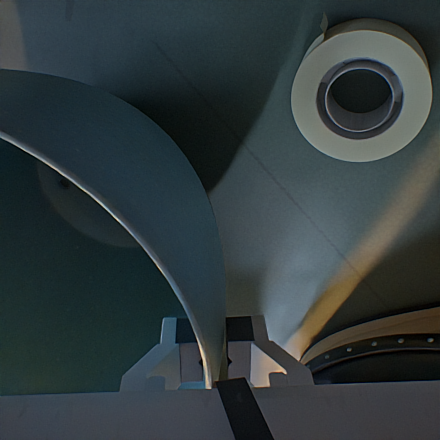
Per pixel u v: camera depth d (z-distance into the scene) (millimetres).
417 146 234
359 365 267
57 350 284
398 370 251
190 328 187
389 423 136
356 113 232
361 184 251
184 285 154
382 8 207
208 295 169
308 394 146
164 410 140
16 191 290
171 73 246
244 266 299
